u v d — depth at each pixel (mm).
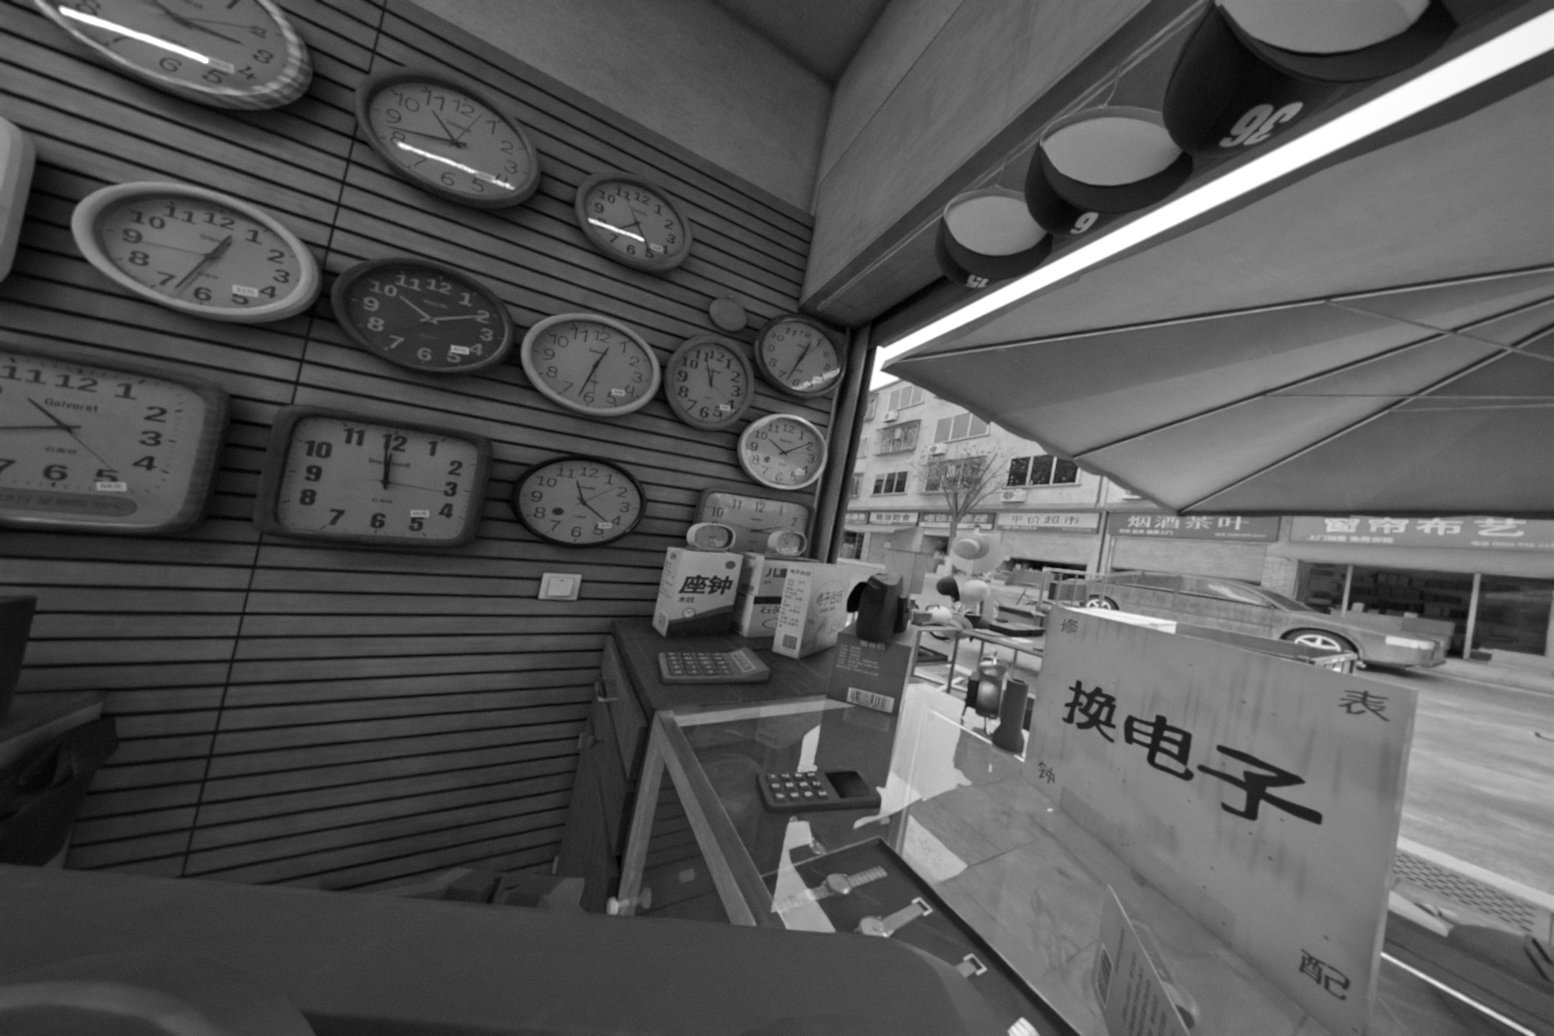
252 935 64
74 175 678
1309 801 272
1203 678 342
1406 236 977
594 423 1042
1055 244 833
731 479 1226
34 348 634
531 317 968
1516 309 1344
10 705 611
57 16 628
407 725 910
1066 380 1771
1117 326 1498
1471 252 1064
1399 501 2211
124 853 739
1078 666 456
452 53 876
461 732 960
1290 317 1413
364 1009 51
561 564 1028
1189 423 2031
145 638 741
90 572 704
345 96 808
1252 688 311
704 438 1173
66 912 65
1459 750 2943
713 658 800
